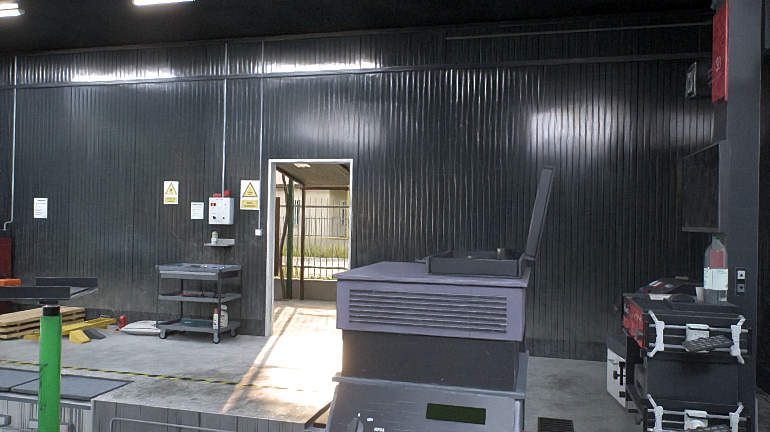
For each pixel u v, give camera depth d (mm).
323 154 6886
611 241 6089
